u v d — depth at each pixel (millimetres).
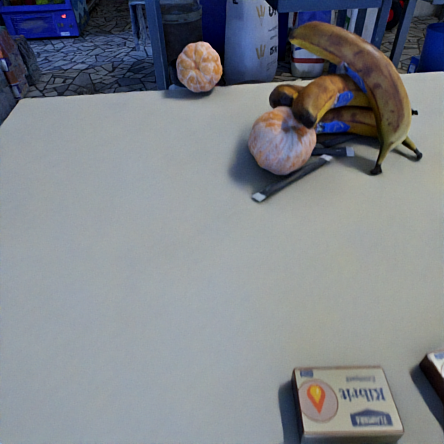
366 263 284
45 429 199
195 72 508
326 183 365
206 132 451
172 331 243
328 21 2372
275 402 207
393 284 268
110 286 273
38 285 275
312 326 244
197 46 502
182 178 377
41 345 237
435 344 232
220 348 233
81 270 285
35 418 204
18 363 228
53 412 206
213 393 212
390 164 389
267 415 202
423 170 379
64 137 449
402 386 212
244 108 501
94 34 3618
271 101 375
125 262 291
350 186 361
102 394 213
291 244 302
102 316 253
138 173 386
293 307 255
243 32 2137
